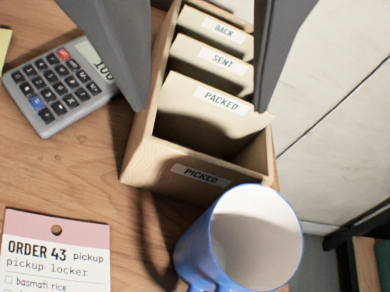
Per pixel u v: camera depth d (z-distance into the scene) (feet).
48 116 1.083
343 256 4.837
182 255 0.954
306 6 0.184
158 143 0.954
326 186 3.622
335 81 2.318
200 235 0.822
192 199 1.198
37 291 0.809
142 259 1.031
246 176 1.054
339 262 4.730
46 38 1.322
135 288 0.966
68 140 1.132
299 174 3.394
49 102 1.117
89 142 1.169
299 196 3.807
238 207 0.999
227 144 1.306
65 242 0.934
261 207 0.972
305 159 3.164
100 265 0.948
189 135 1.278
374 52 2.064
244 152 1.304
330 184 3.586
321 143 2.949
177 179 1.096
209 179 1.080
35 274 0.834
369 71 2.213
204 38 1.416
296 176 3.427
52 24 1.380
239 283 0.971
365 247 4.208
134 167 1.058
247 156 1.269
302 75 2.287
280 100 2.504
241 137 1.266
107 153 1.181
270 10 0.192
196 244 0.842
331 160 3.182
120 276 0.966
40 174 1.016
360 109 2.558
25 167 1.000
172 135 1.285
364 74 2.241
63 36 1.373
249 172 1.054
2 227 0.861
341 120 2.679
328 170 3.337
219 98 1.111
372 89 2.362
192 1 1.496
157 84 1.075
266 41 0.214
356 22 1.878
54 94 1.144
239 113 1.162
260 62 0.231
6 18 1.271
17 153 1.010
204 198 1.186
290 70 2.253
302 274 4.299
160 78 1.096
